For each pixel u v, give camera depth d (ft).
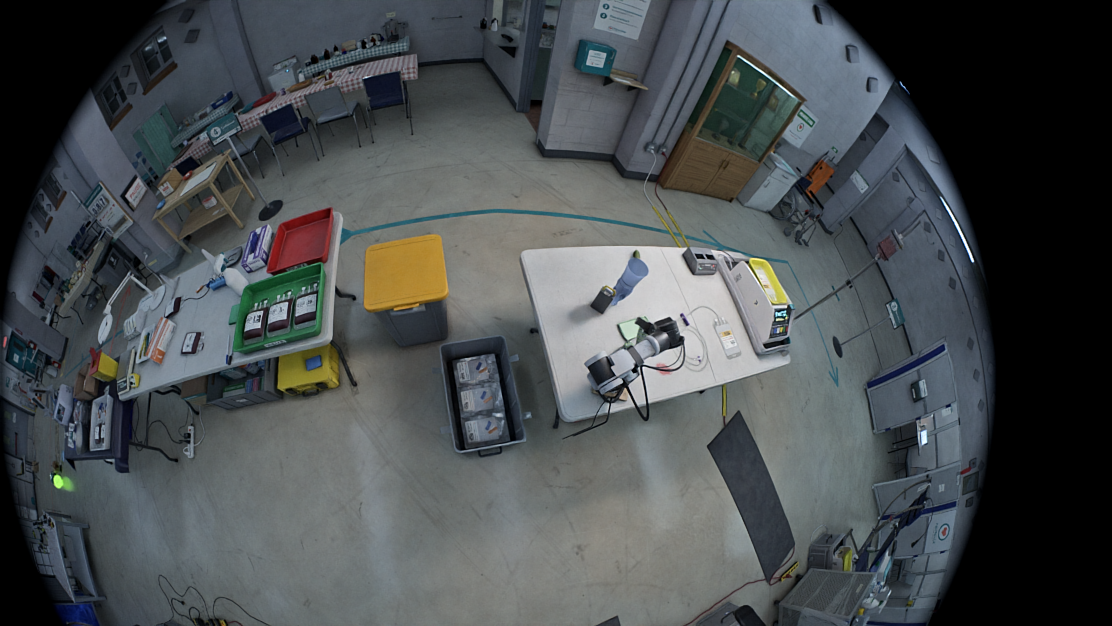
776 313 3.496
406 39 8.920
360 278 6.619
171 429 5.069
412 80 10.814
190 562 4.084
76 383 2.247
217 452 5.107
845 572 3.047
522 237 7.230
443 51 10.995
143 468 4.552
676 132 6.483
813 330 7.424
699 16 2.343
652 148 7.098
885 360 7.984
